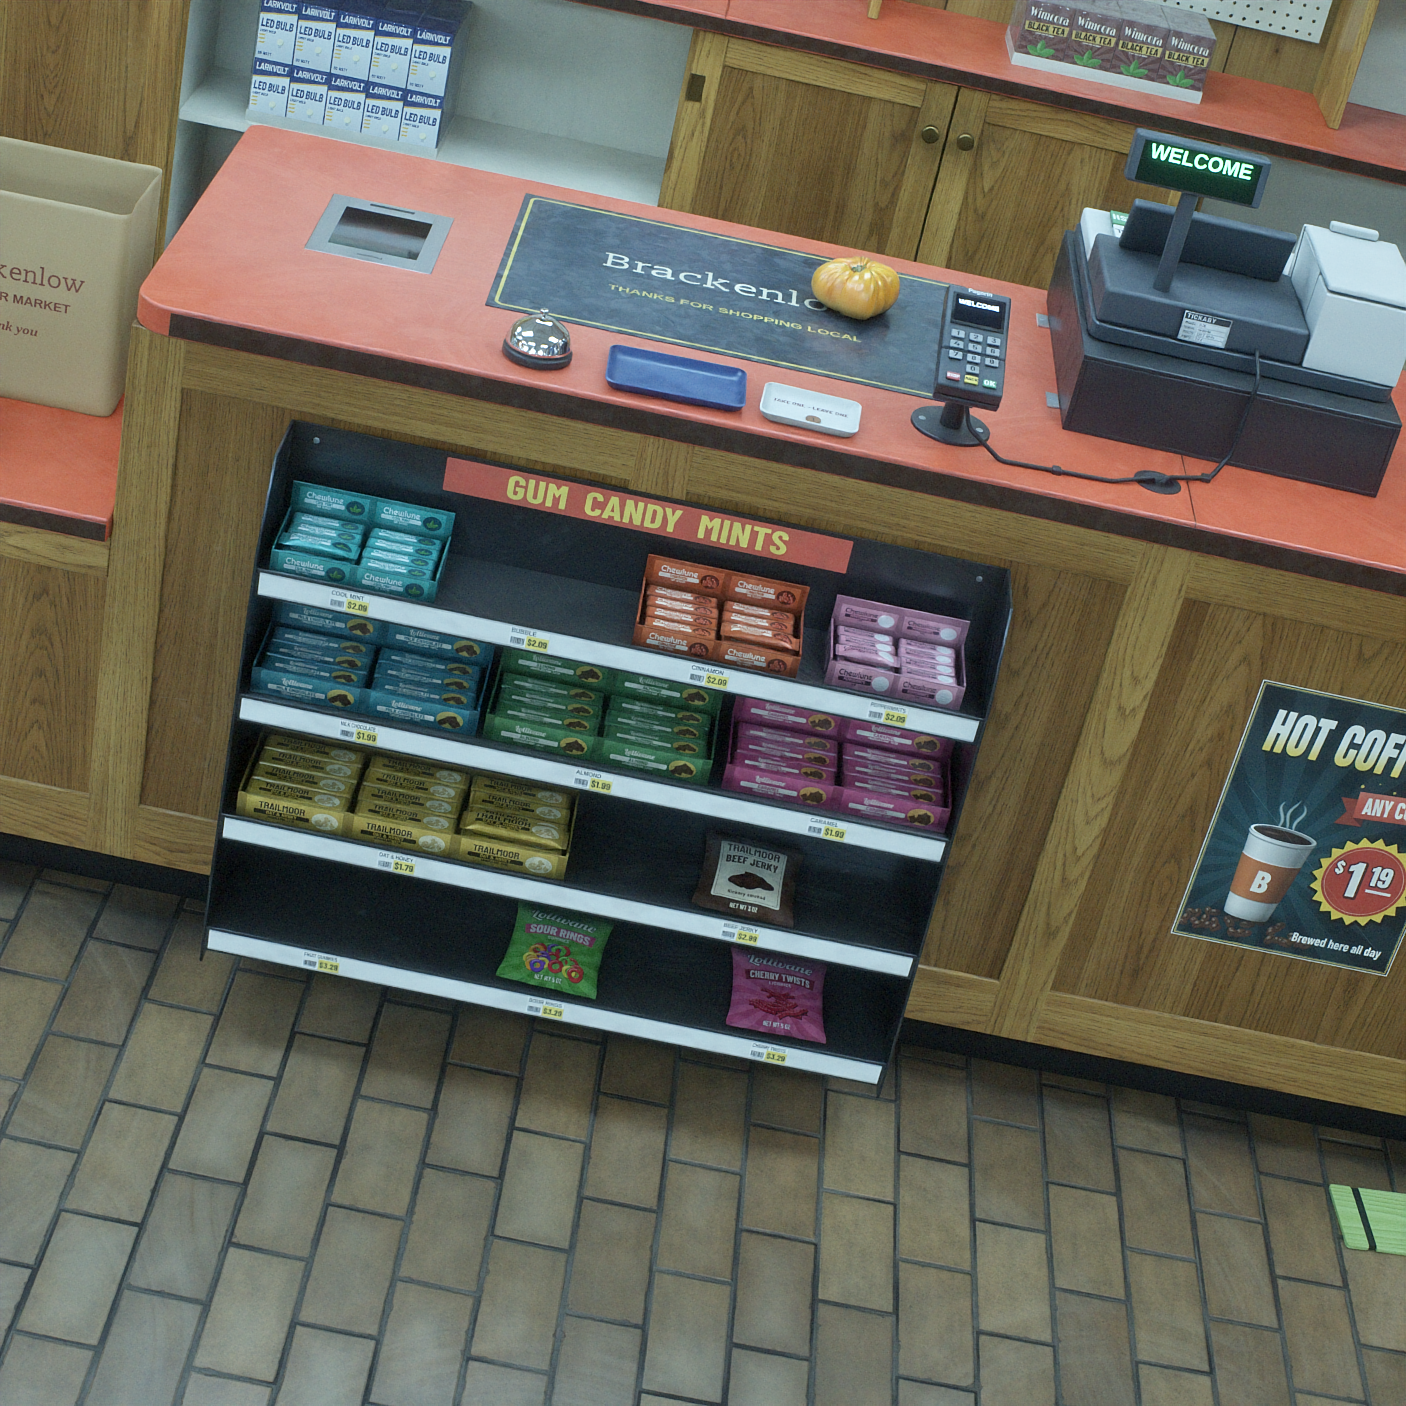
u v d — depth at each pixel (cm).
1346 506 320.1
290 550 305.5
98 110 468.6
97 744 337.2
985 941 343.8
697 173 466.5
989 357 307.7
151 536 320.5
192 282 309.4
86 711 335.4
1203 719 323.8
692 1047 329.8
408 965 328.2
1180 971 344.1
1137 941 342.1
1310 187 491.1
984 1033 360.1
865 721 309.3
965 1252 328.4
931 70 451.4
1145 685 321.2
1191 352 321.1
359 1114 328.1
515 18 485.5
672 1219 323.2
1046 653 320.6
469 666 321.8
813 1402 301.5
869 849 316.3
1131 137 457.0
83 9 458.9
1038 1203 339.1
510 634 306.6
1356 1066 349.6
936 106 456.7
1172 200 462.4
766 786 315.4
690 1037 328.9
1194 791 329.4
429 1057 340.1
